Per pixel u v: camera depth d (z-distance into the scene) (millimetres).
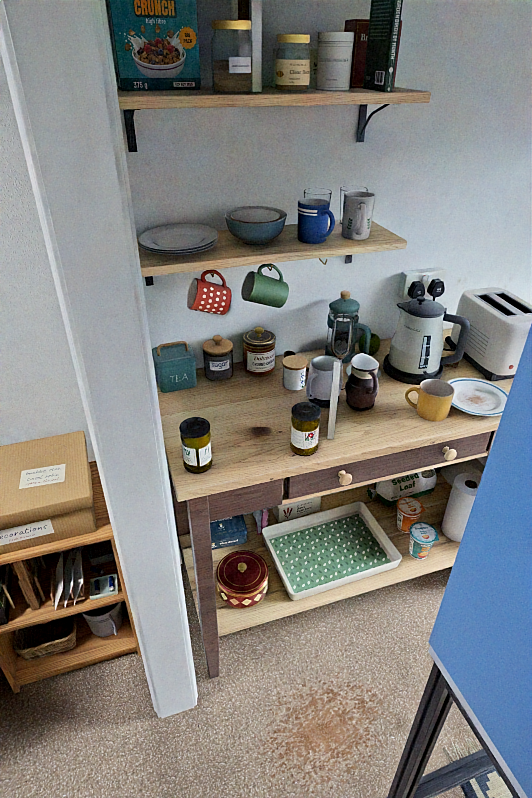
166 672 1446
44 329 1387
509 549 650
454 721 1573
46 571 1625
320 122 1328
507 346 1471
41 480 1352
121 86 1061
